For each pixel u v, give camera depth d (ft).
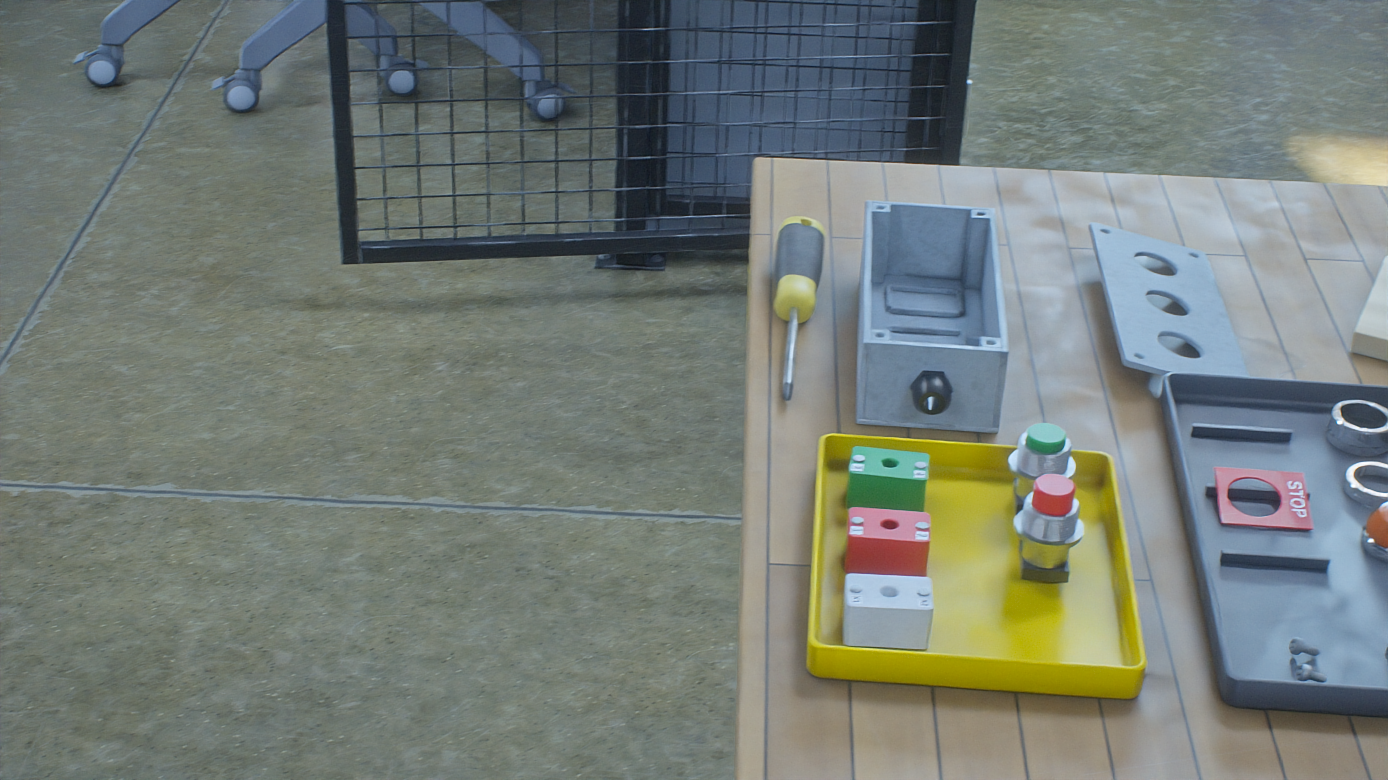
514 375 9.921
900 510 3.842
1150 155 12.267
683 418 9.642
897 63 10.546
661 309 10.508
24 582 8.426
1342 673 3.497
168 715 7.763
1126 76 13.278
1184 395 4.238
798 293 4.435
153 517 8.842
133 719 7.737
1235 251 4.828
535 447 9.396
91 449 9.269
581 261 10.918
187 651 8.087
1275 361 4.401
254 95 12.324
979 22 13.989
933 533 3.811
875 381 4.082
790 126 10.504
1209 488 3.930
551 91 12.301
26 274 10.621
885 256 4.579
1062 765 3.296
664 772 7.587
